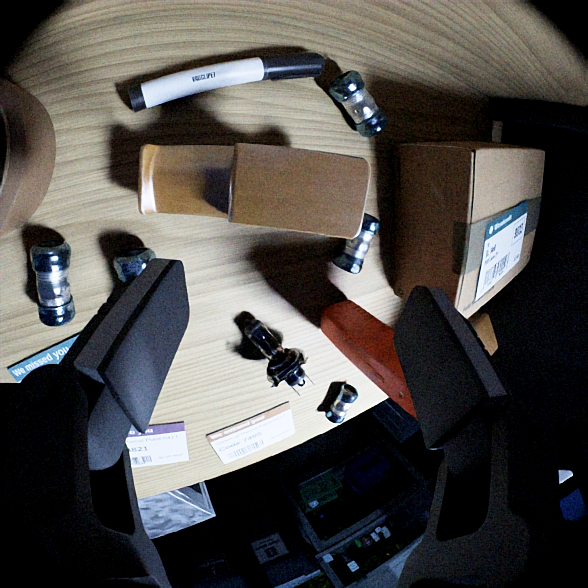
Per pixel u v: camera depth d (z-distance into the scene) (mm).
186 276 191
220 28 124
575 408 287
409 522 1691
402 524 1783
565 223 281
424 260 246
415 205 230
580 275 274
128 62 110
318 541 1553
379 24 138
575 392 290
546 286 335
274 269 224
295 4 117
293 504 1864
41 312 124
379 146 222
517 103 233
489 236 210
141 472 245
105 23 87
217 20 120
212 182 130
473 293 239
